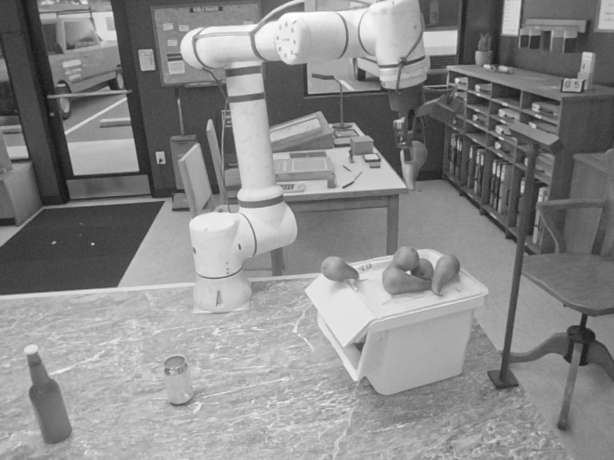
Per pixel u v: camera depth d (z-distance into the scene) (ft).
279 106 15.736
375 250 12.144
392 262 4.136
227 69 5.113
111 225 14.478
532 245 11.227
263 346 4.803
